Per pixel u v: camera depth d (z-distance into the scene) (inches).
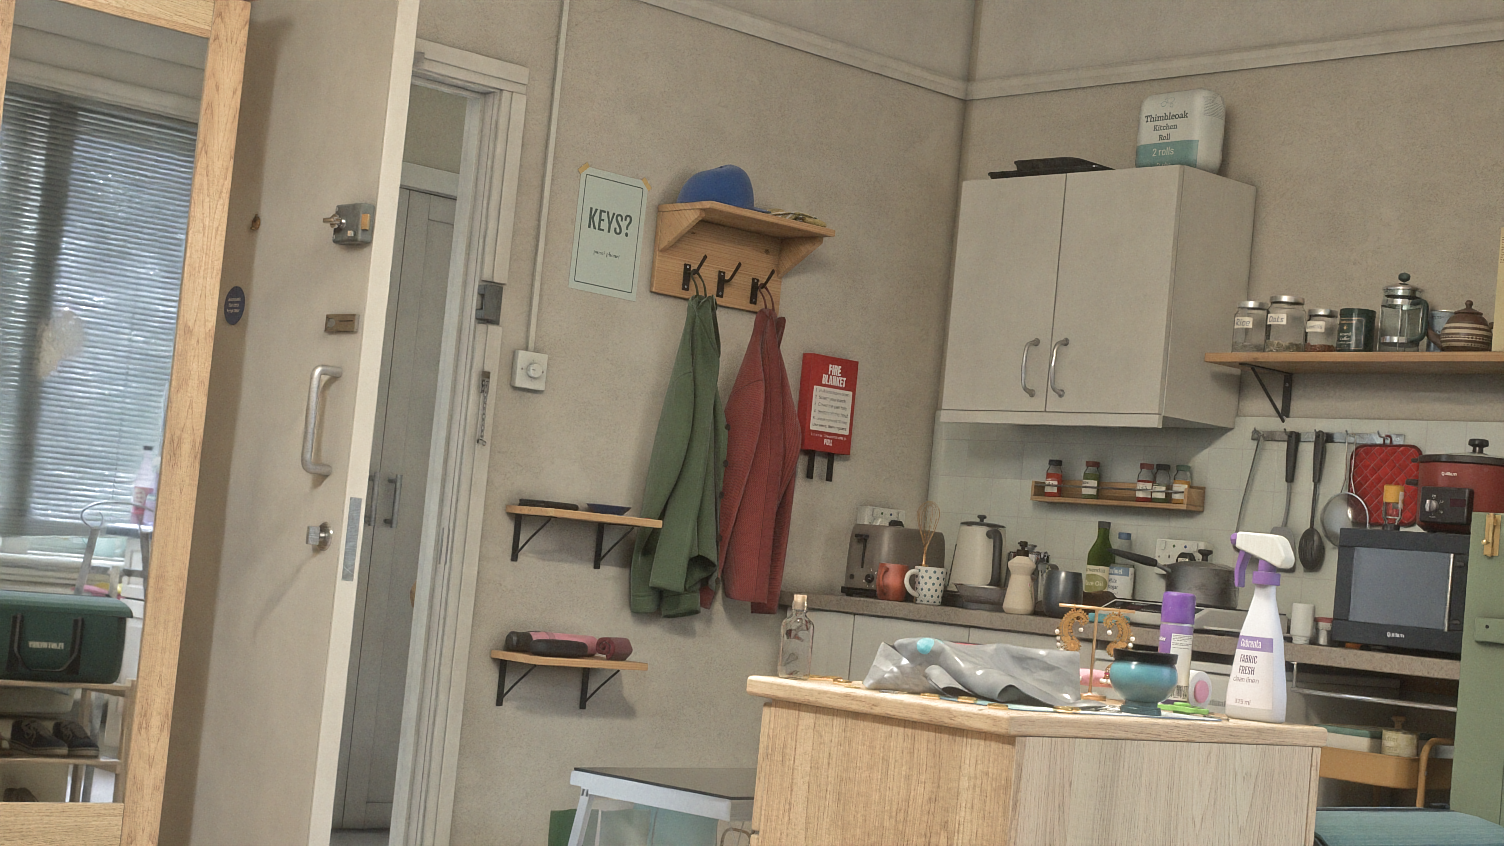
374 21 169.58
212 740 174.97
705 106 231.27
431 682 211.46
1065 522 239.05
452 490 212.50
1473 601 167.53
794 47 238.76
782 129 238.30
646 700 227.69
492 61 212.99
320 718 164.50
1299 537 218.11
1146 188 221.09
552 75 218.49
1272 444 221.49
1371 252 216.24
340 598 165.17
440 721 210.88
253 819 169.49
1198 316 220.78
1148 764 104.50
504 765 216.36
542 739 219.26
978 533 235.30
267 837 167.83
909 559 237.32
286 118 177.24
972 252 236.70
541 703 219.10
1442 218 211.14
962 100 256.27
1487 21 209.24
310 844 163.92
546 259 218.45
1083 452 238.35
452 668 211.49
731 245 233.00
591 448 222.49
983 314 234.63
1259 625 113.84
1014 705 104.26
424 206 296.44
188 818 176.27
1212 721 108.82
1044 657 110.06
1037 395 228.18
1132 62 239.40
